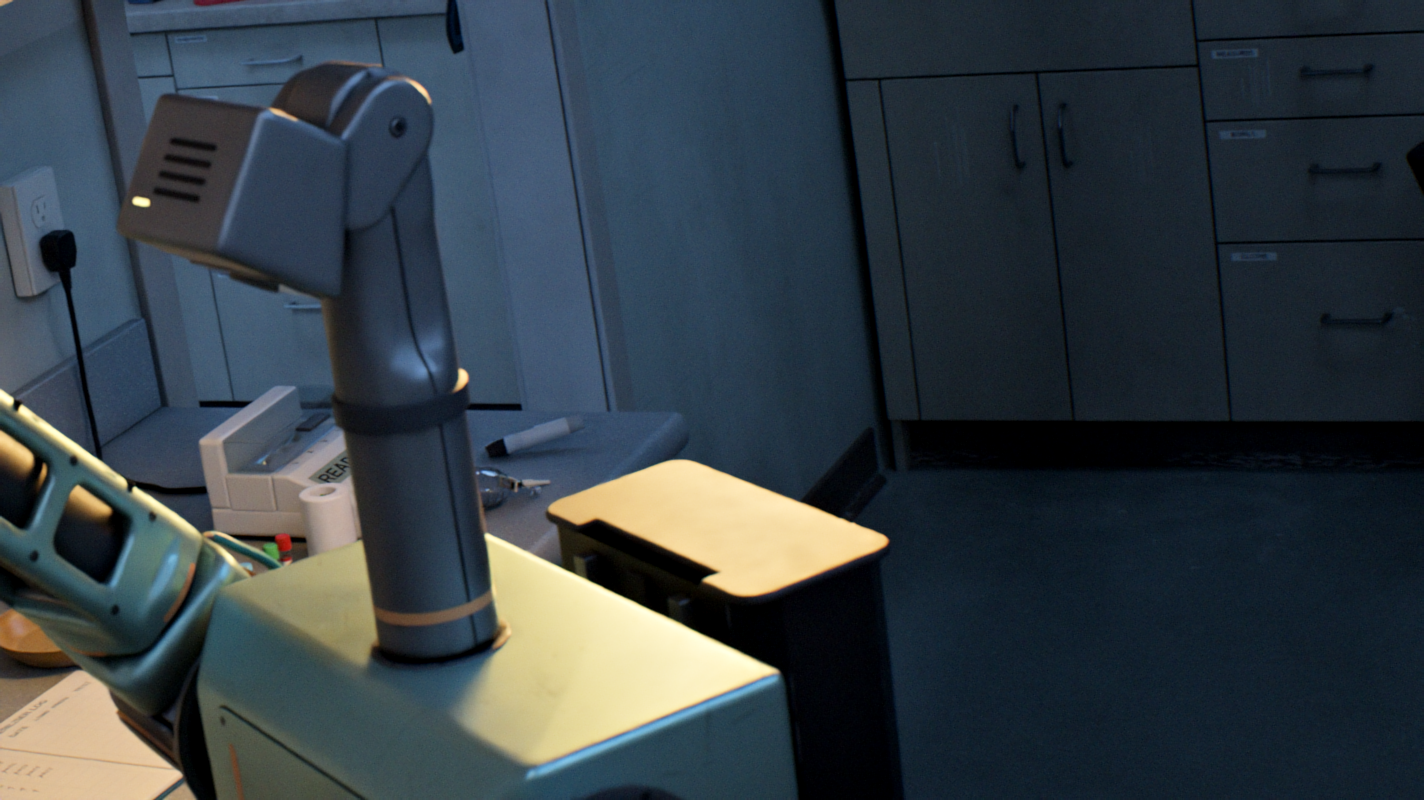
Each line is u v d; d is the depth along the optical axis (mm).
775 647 1484
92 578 1640
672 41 4489
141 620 1647
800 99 4910
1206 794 3847
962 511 4959
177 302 3349
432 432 1465
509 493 2853
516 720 1412
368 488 1481
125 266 3293
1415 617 4199
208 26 5652
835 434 5017
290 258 1393
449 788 1395
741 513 1579
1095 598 4517
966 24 4863
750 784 1405
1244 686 4120
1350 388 4684
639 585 1558
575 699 1421
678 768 1387
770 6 4812
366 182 1421
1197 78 4677
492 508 2824
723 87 4645
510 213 4265
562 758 1365
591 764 1368
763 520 1563
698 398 4545
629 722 1385
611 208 4301
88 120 3241
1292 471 4818
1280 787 3816
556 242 4239
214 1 5657
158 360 3320
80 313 3222
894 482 5146
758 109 4760
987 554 4767
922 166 4979
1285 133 4624
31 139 3156
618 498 1635
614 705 1406
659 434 2934
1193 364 4821
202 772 1669
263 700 1557
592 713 1402
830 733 1501
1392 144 4532
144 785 2364
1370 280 4615
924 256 5025
